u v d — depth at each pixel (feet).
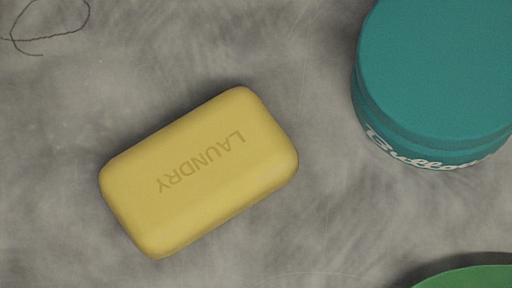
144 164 2.010
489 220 2.097
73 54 2.177
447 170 2.124
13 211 2.085
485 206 2.105
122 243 2.071
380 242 2.081
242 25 2.201
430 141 1.996
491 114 1.993
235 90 2.062
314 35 2.198
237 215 2.091
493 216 2.099
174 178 2.003
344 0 2.221
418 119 1.988
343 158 2.127
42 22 2.196
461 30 2.039
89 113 2.143
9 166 2.110
